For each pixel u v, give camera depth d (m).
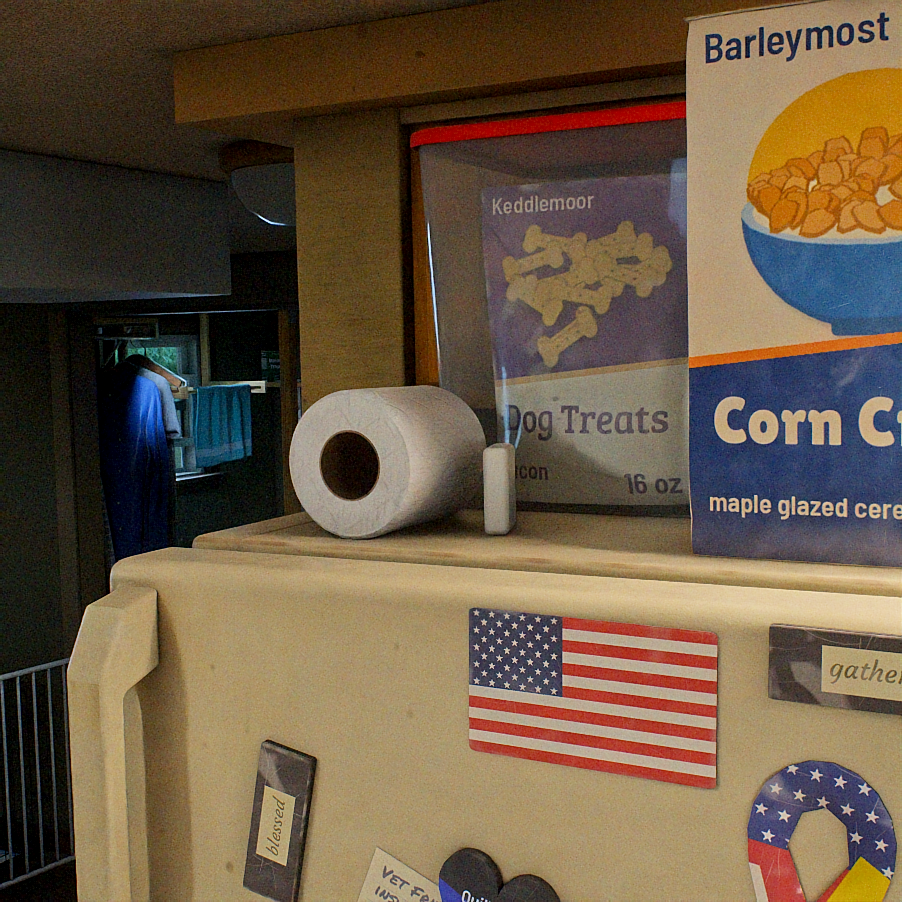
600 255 0.917
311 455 0.818
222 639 0.733
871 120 0.654
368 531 0.804
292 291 4.069
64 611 4.638
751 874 0.597
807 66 0.667
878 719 0.566
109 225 2.064
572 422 0.910
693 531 0.719
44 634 4.715
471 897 0.663
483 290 1.194
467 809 0.667
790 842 0.589
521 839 0.654
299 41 1.212
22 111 1.586
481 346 1.198
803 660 0.573
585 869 0.638
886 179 0.653
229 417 5.445
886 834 0.567
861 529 0.673
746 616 0.593
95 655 0.721
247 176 1.866
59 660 4.520
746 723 0.594
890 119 0.649
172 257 2.200
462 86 1.138
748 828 0.596
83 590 4.619
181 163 2.069
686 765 0.608
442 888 0.670
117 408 4.864
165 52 1.284
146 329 5.465
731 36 0.685
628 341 0.903
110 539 4.807
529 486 0.943
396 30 1.163
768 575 0.667
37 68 1.345
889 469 0.663
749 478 0.700
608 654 0.621
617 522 0.857
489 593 0.655
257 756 0.728
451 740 0.668
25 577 4.736
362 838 0.699
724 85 0.689
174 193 2.201
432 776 0.675
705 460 0.711
